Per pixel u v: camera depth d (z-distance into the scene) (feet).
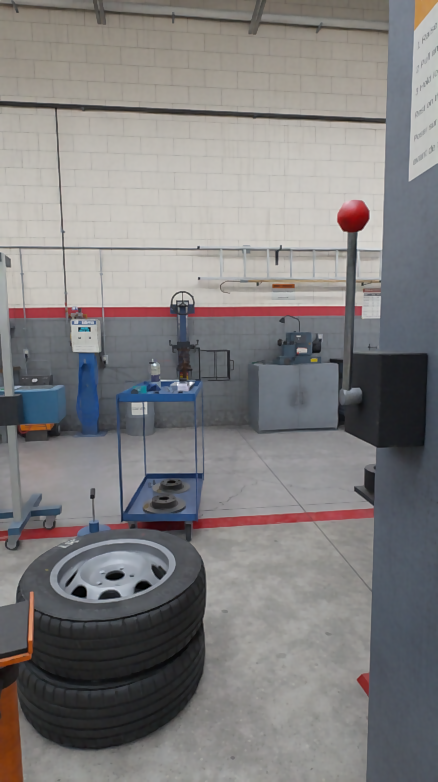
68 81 17.079
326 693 4.625
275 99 18.048
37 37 16.779
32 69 16.886
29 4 16.239
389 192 2.385
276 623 5.779
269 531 8.562
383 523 2.552
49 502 10.283
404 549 2.332
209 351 17.422
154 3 17.113
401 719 2.411
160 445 15.776
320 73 18.135
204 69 17.600
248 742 4.074
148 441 16.436
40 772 3.818
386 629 2.551
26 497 10.639
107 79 17.231
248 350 19.124
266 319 19.058
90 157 17.487
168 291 18.440
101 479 11.955
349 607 6.102
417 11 2.083
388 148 2.382
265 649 5.296
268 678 4.842
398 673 2.429
